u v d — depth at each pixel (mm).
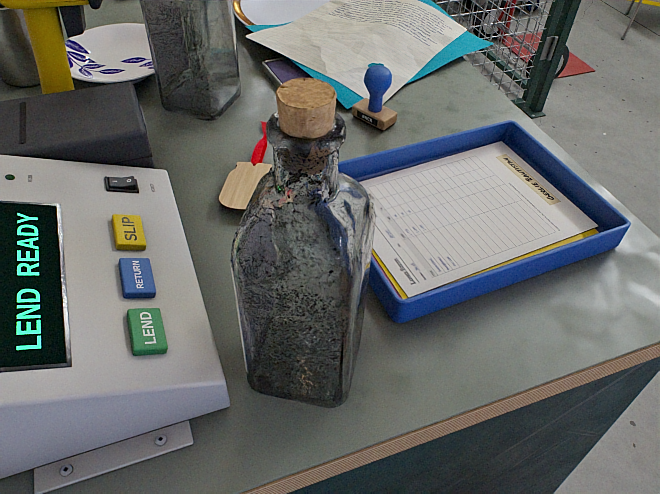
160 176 512
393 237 509
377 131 638
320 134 265
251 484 360
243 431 385
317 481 390
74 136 483
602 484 1267
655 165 2102
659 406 1407
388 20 788
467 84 716
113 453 369
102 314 376
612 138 2216
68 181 462
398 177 569
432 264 488
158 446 373
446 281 475
